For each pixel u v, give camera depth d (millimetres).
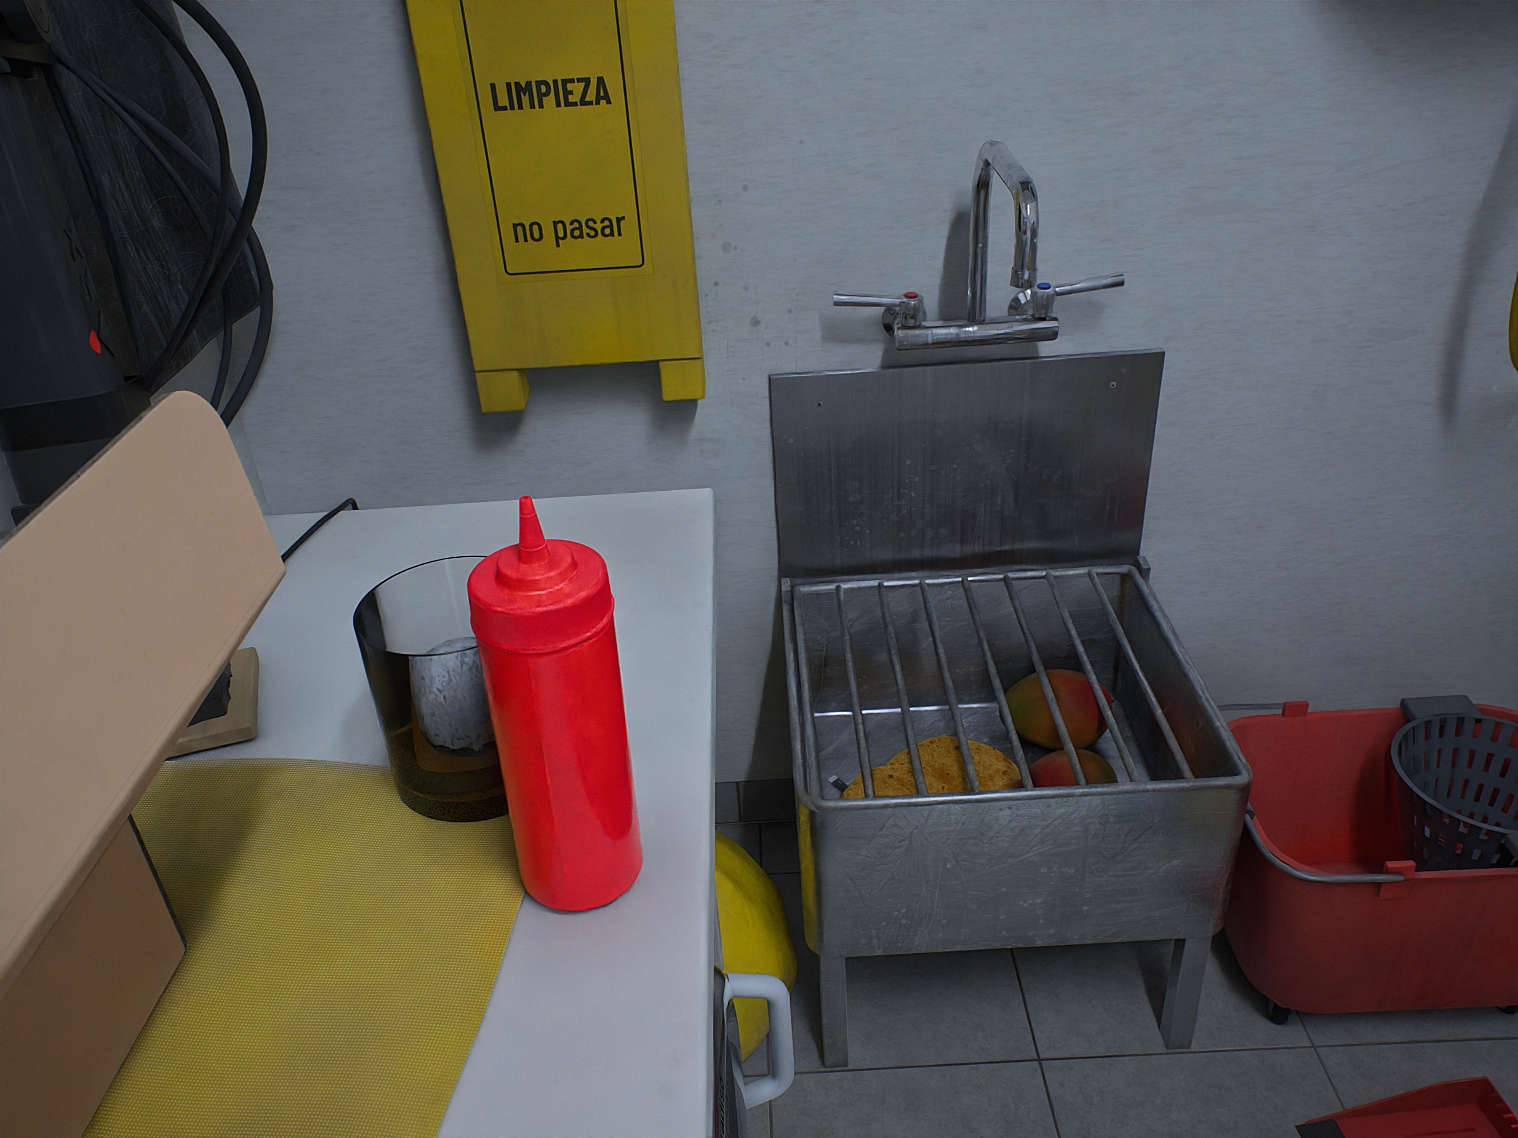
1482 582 1702
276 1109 488
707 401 1529
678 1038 505
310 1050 510
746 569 1661
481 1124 478
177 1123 486
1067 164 1388
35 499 589
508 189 1309
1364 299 1482
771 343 1491
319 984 539
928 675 1733
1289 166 1397
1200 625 1729
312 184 1379
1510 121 1379
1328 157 1393
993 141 1246
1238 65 1338
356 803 635
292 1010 528
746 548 1643
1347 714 1565
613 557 830
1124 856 1334
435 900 575
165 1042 519
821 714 1763
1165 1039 1530
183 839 621
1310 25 1320
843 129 1361
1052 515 1614
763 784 1865
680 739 665
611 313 1377
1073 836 1316
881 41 1315
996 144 1235
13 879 300
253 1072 503
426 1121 479
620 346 1396
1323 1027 1546
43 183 558
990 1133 1449
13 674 306
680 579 802
